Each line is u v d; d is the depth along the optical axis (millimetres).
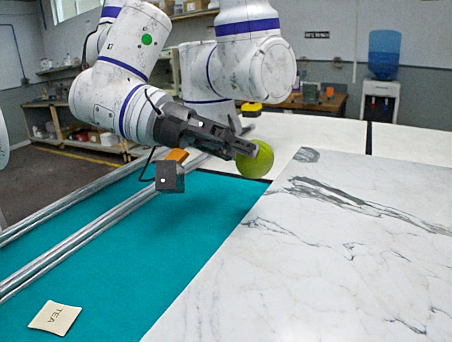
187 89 760
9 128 4181
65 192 2574
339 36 2228
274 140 855
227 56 593
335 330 258
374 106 2120
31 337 253
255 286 326
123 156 3464
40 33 4299
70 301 304
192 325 277
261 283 330
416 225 408
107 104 403
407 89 2122
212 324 277
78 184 2737
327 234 410
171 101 430
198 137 404
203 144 407
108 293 319
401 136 859
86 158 3496
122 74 413
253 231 431
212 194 552
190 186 590
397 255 350
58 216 494
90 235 421
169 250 398
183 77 757
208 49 679
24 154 3943
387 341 236
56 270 355
